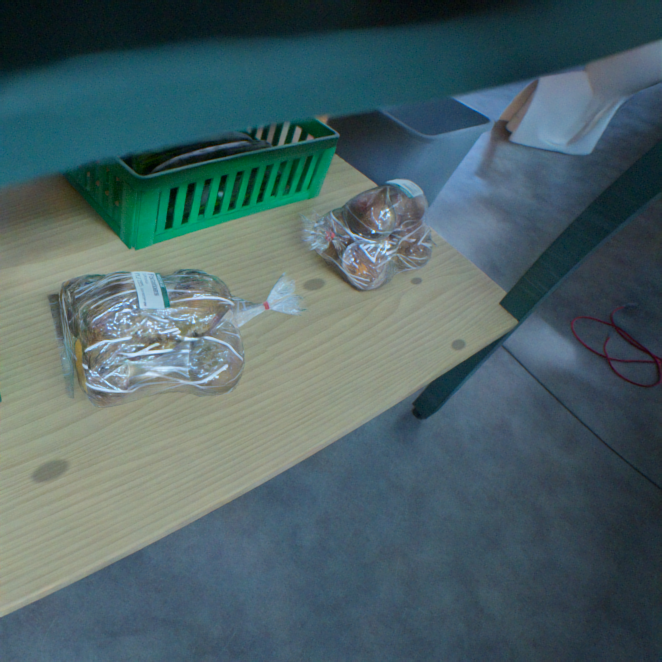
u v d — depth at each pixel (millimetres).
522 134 1647
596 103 1527
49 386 609
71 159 141
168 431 575
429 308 688
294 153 714
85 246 746
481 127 849
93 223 776
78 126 132
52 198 814
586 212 544
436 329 665
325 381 613
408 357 635
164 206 696
